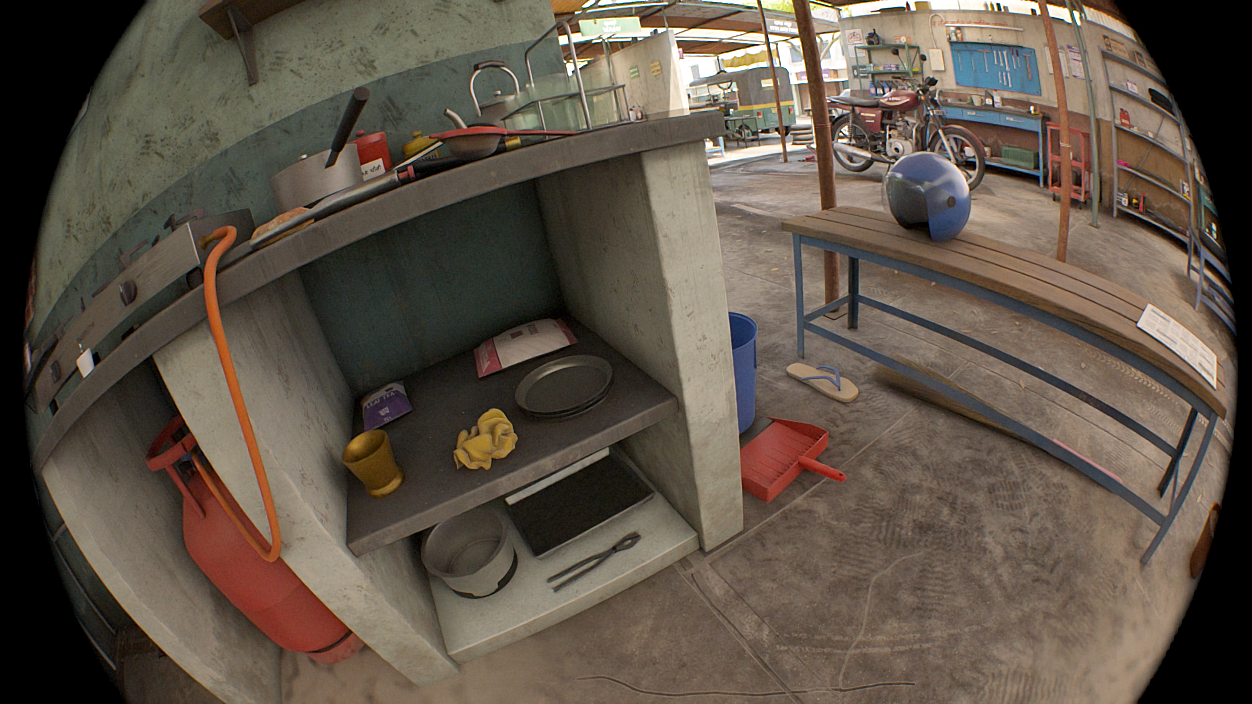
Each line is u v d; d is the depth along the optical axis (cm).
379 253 88.2
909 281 182.0
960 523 78.0
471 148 44.5
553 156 45.9
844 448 107.5
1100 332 53.0
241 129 61.5
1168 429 63.4
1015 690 42.5
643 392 76.0
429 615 75.9
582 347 94.5
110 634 52.0
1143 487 57.4
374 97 74.4
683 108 623.3
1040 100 306.1
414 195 40.8
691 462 78.6
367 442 66.3
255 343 49.2
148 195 52.5
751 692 62.2
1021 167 349.1
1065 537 62.3
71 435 28.6
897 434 106.5
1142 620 31.6
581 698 66.6
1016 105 342.3
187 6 34.9
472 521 94.8
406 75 75.6
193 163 57.5
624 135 48.4
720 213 340.3
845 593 74.1
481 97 85.3
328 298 85.8
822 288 190.6
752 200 365.9
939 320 149.0
